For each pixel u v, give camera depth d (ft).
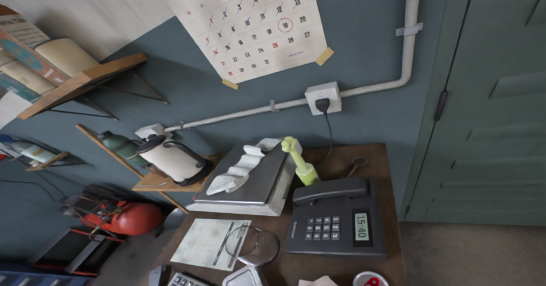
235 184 1.476
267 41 1.272
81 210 4.832
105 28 1.352
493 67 1.174
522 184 2.166
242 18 1.167
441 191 2.640
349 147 1.913
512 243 3.064
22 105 2.480
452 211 3.124
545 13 0.895
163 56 1.497
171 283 1.301
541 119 1.422
